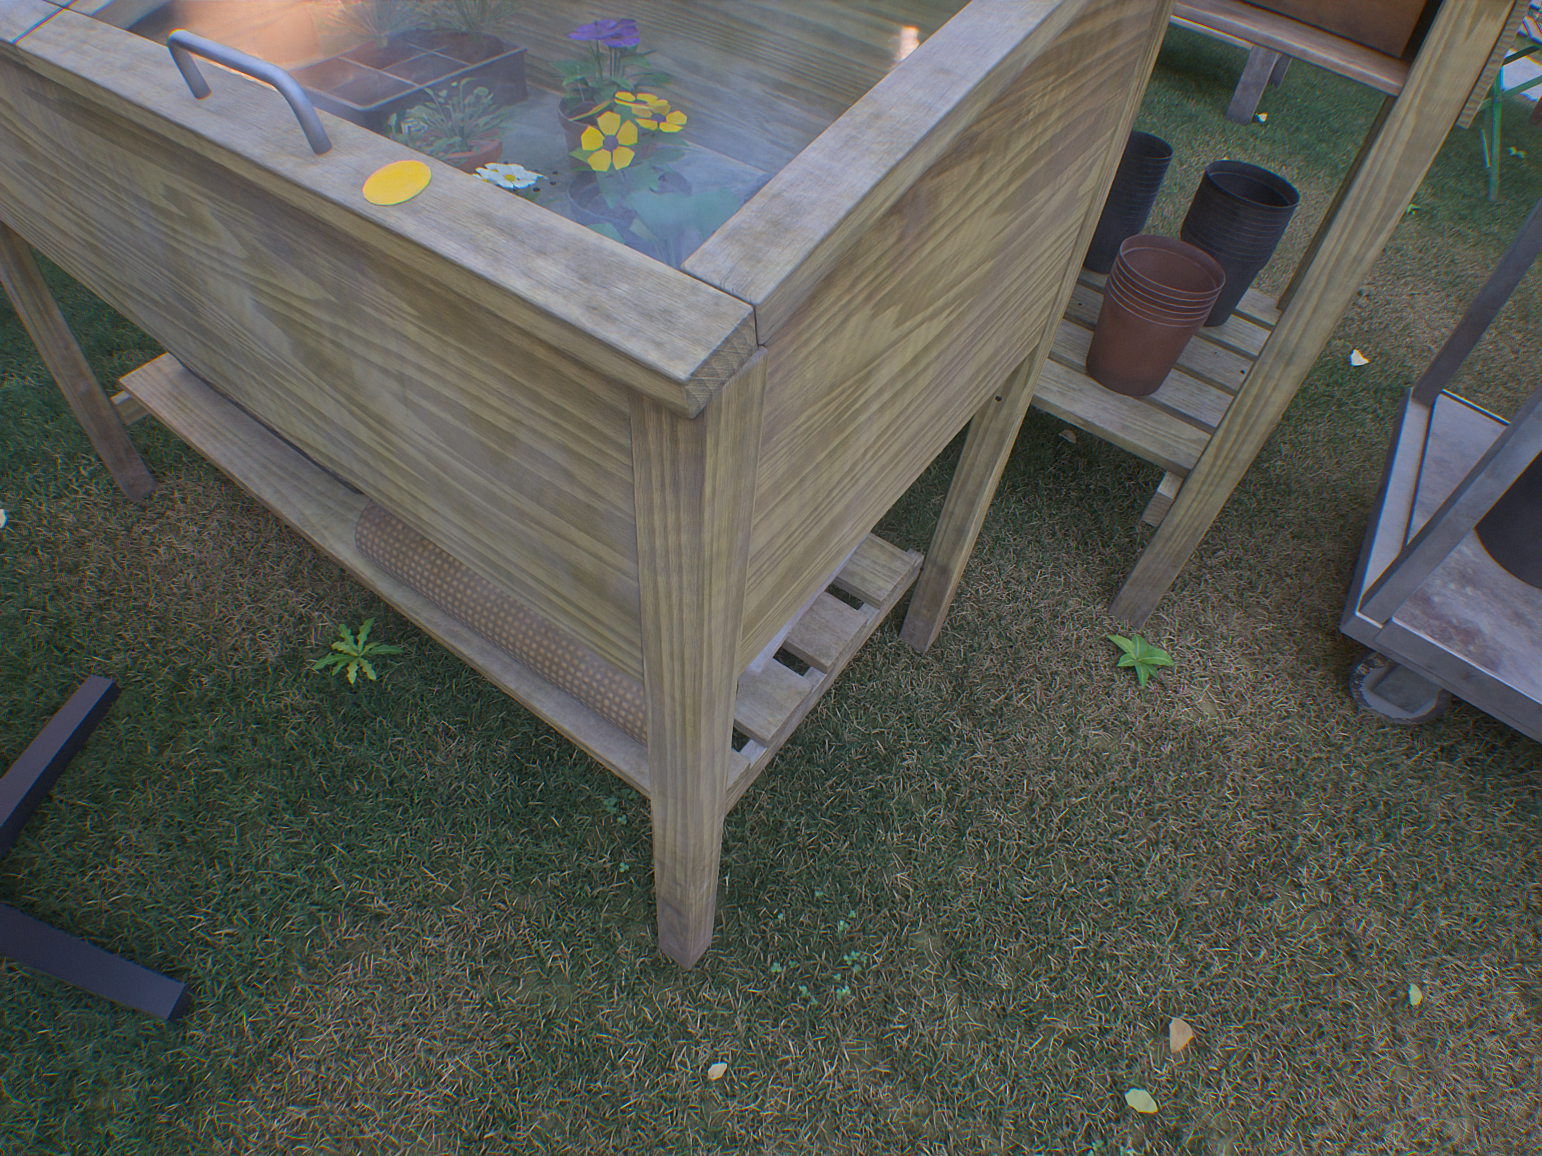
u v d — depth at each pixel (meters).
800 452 0.415
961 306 0.514
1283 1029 0.844
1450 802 1.043
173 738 0.954
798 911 0.897
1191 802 1.012
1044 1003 0.862
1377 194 0.710
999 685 1.092
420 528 0.555
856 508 0.542
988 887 0.925
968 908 0.912
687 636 0.422
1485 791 1.044
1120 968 0.889
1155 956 0.890
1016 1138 0.779
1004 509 1.309
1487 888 0.958
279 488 0.965
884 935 0.895
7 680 0.972
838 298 0.363
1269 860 0.969
